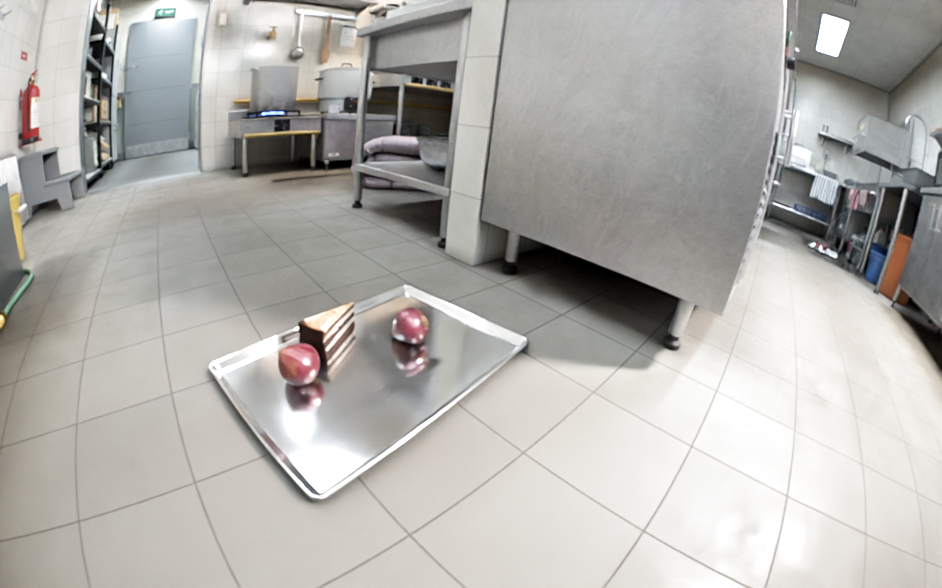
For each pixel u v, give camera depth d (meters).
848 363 0.755
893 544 0.214
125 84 3.021
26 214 1.011
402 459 0.450
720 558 0.310
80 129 1.410
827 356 0.790
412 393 0.572
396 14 1.203
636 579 0.302
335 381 0.568
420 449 0.471
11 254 0.507
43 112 1.087
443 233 1.190
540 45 0.766
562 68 0.747
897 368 0.725
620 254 0.772
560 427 0.537
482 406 0.566
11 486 0.150
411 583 0.293
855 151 2.789
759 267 1.578
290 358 0.512
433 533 0.355
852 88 2.954
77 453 0.275
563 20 0.704
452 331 0.756
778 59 0.431
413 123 3.616
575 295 0.991
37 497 0.174
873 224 1.936
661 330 0.857
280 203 1.555
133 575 0.184
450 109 3.834
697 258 0.652
